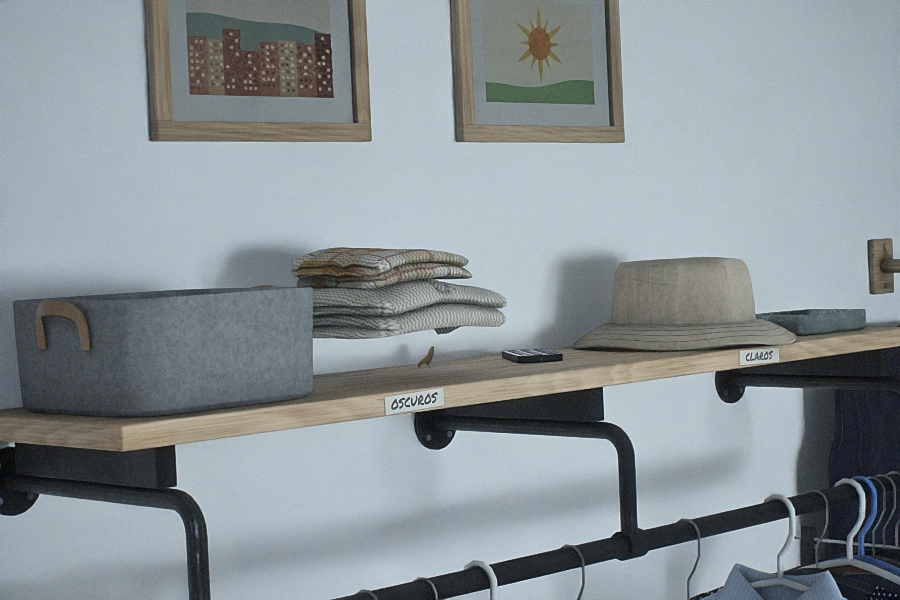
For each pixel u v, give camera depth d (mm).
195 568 1760
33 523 2005
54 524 2024
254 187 2220
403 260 2089
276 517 2241
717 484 2846
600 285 2658
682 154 2790
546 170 2579
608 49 2656
